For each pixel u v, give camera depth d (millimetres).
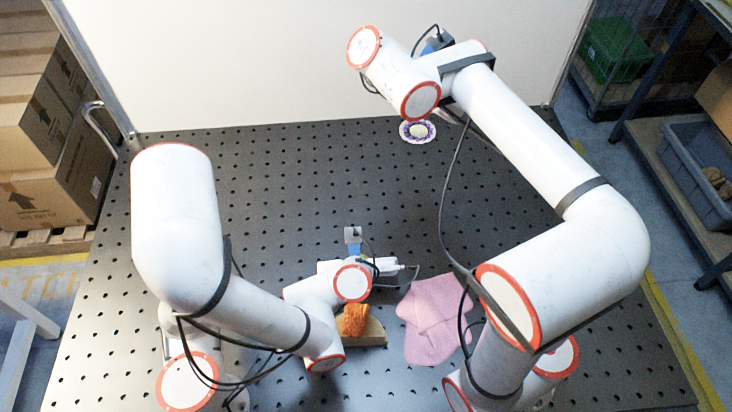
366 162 1476
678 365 1090
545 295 517
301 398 1052
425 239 1302
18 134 1772
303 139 1539
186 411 839
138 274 1244
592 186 622
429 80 738
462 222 1336
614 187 2451
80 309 1186
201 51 1337
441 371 1085
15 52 1999
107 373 1093
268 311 707
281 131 1562
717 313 2030
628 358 1100
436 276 1226
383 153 1499
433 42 885
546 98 1606
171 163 651
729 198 2150
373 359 1103
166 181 629
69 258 2221
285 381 1075
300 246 1306
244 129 1570
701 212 2078
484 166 1462
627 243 554
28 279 2156
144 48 1314
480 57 775
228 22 1273
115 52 1316
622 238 556
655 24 2565
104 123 2374
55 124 1970
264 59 1378
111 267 1258
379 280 1227
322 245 1293
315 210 1365
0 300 1662
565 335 555
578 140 2657
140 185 637
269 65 1396
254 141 1543
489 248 1283
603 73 2465
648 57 2482
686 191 2154
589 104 2728
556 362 886
